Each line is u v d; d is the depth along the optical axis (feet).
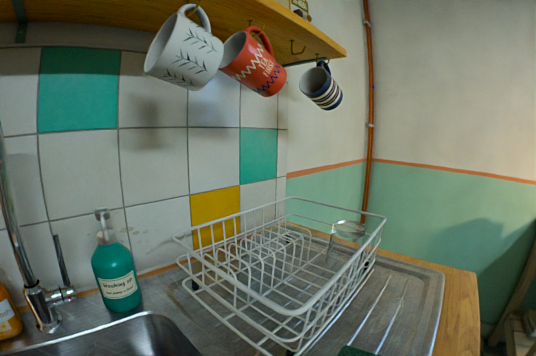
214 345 0.883
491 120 2.682
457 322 0.816
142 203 1.404
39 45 0.764
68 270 1.041
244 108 1.926
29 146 0.840
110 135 1.190
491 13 2.148
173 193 1.560
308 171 2.846
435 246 3.657
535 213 2.125
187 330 0.961
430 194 3.706
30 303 0.656
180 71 0.827
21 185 0.823
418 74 3.551
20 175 0.815
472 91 2.856
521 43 1.888
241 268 1.615
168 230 1.559
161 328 1.068
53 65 0.858
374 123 4.388
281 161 2.382
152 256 1.480
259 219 2.257
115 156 1.231
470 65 2.772
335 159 3.374
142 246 1.420
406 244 4.114
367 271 1.382
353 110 3.709
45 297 0.729
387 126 4.198
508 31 2.014
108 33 1.063
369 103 4.130
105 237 0.818
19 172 0.809
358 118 3.919
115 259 0.980
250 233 2.179
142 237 1.416
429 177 3.697
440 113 3.386
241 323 1.066
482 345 2.453
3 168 0.593
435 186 3.623
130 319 0.979
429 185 3.709
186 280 1.310
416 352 0.717
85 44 0.961
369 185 4.636
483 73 2.622
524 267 2.217
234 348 0.893
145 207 1.416
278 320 1.091
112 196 1.243
